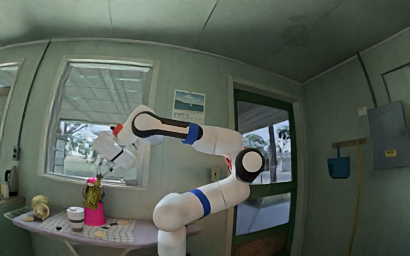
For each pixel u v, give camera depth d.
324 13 0.731
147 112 0.544
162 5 0.865
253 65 1.547
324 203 1.325
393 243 0.450
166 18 0.988
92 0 0.704
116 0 0.760
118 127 0.607
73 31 0.936
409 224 0.372
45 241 0.681
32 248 0.597
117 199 0.966
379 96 0.831
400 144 0.585
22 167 0.730
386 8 0.380
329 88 1.395
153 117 0.539
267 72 1.610
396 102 0.618
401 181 0.570
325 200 1.322
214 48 1.340
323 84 1.471
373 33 0.670
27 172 0.744
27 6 0.479
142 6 0.854
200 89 1.313
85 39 1.042
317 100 1.564
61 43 0.971
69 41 1.001
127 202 0.985
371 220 0.759
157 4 0.852
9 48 0.729
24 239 0.544
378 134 0.793
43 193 0.771
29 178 0.743
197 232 0.831
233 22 1.016
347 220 1.005
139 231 0.746
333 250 1.028
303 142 1.618
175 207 0.462
